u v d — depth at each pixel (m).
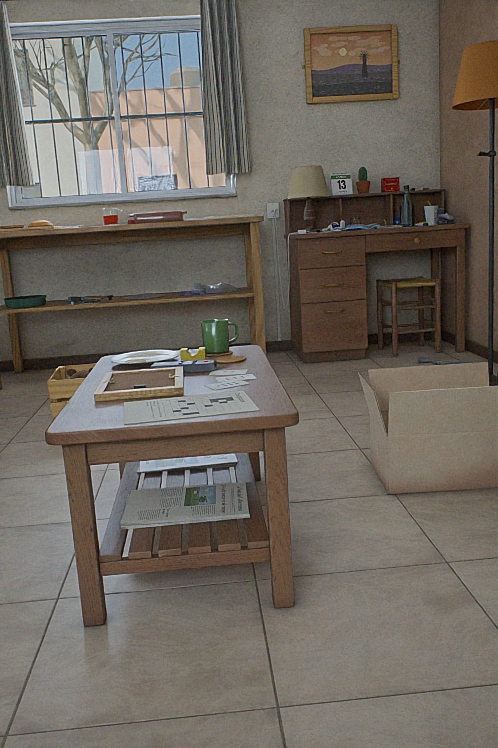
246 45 4.298
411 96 4.428
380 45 4.346
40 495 2.284
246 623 1.463
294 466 2.407
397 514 1.959
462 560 1.675
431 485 2.100
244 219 3.881
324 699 1.213
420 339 4.531
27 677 1.330
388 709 1.178
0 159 4.260
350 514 1.979
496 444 2.078
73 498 1.429
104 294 4.523
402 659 1.310
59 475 2.467
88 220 4.428
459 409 2.038
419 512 1.963
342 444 2.614
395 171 4.510
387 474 2.096
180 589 1.621
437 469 2.091
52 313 4.521
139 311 4.561
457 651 1.324
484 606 1.471
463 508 1.971
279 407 1.456
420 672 1.269
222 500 1.700
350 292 4.103
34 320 4.522
